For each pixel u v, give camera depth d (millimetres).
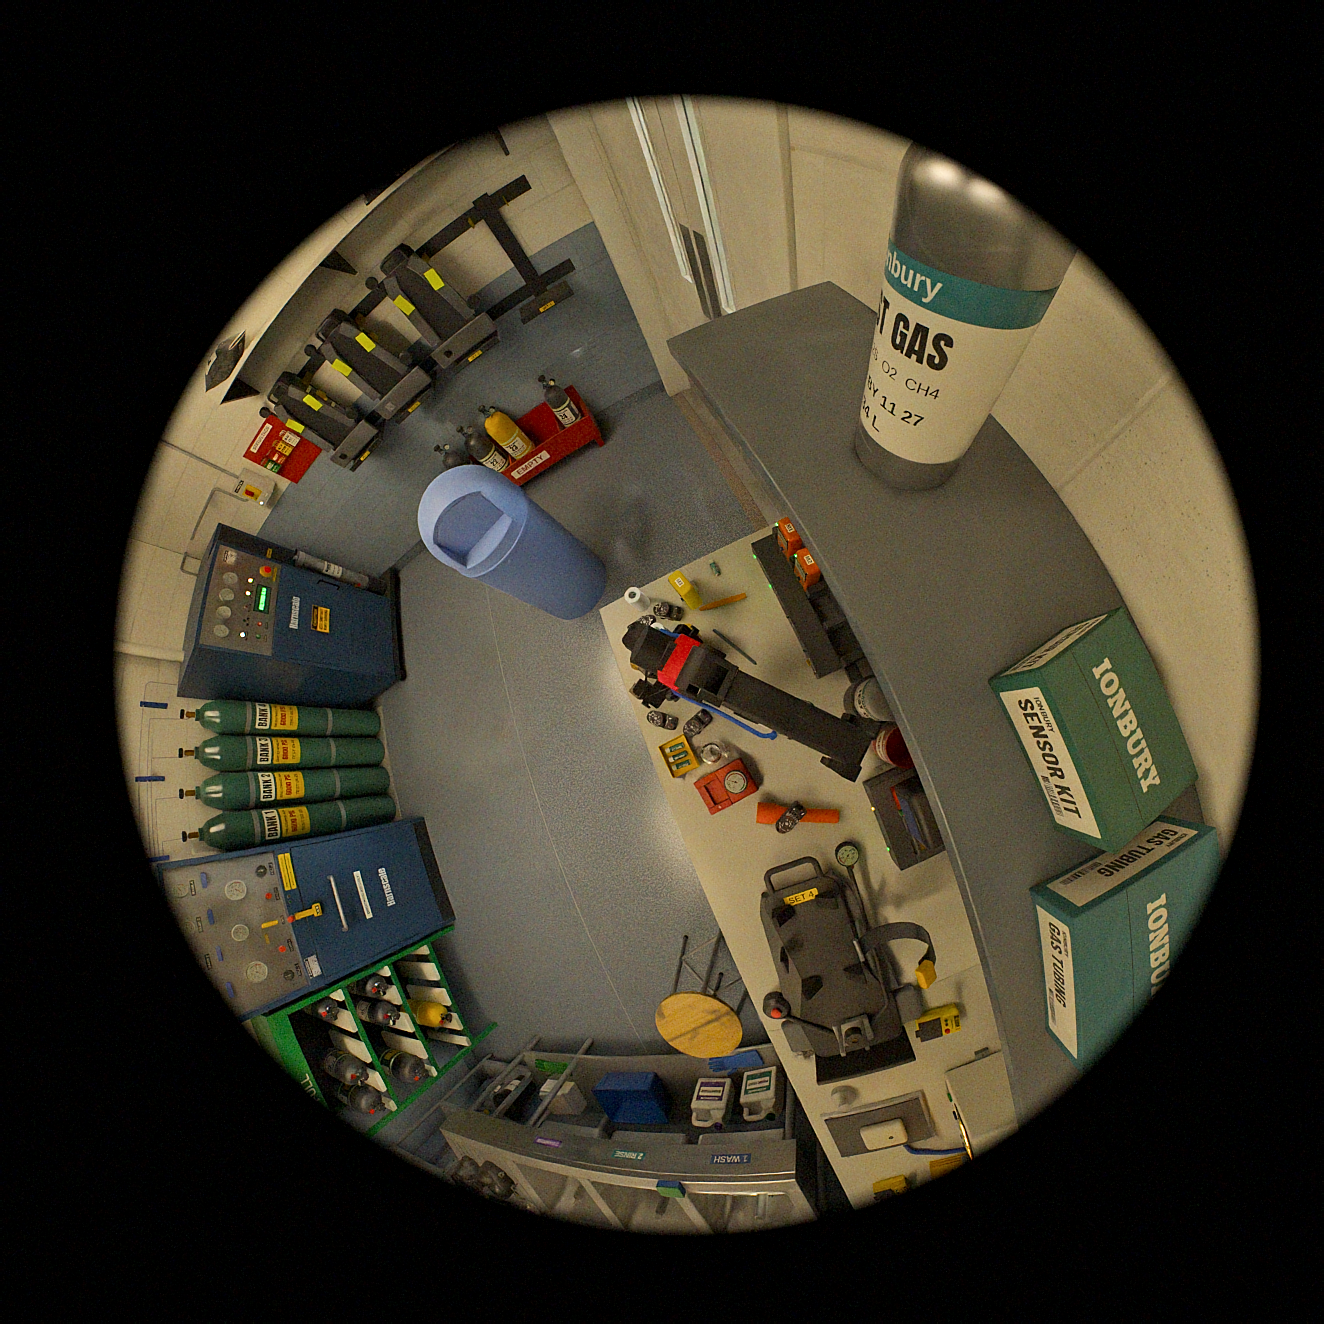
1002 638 209
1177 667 146
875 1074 576
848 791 750
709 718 839
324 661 1741
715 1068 1231
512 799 1978
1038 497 211
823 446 268
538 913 1820
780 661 840
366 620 2166
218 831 1039
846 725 425
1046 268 66
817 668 770
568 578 1696
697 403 2089
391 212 657
